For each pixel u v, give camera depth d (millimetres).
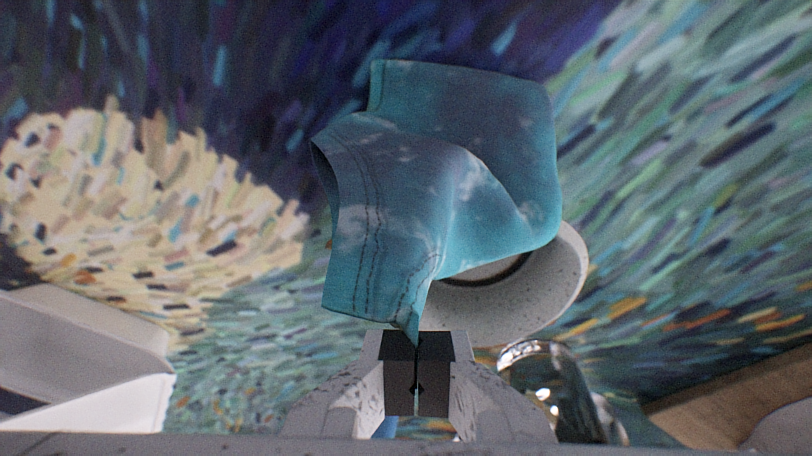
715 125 236
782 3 197
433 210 140
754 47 210
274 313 394
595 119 242
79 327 445
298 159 282
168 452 51
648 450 52
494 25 216
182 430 589
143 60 251
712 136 240
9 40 253
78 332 452
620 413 434
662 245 293
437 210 142
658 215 278
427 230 130
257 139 276
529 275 289
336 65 239
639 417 434
